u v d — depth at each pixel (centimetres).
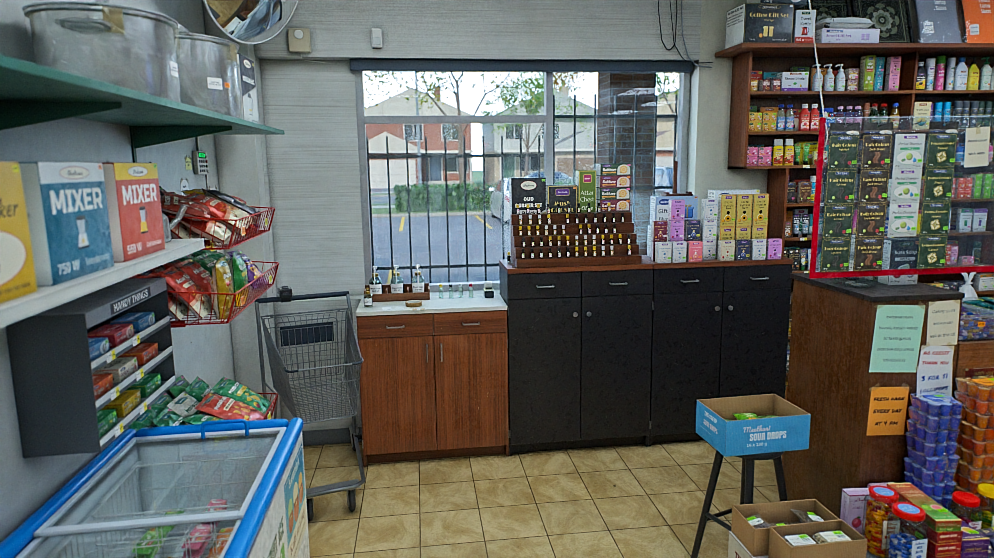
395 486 368.7
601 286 393.0
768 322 411.1
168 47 196.9
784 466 321.6
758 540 245.0
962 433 263.2
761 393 418.3
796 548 230.4
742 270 403.3
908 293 259.5
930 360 262.7
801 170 438.5
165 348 245.2
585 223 406.0
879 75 418.5
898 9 425.4
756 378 416.2
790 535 244.8
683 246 398.0
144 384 229.3
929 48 404.4
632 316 398.6
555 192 410.2
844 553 234.1
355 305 414.3
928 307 259.1
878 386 261.8
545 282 388.0
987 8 430.1
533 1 399.2
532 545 310.2
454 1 393.2
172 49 199.5
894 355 260.5
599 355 399.8
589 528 324.0
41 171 143.0
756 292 406.8
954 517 231.8
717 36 417.5
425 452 401.2
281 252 414.8
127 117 219.4
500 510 341.7
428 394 389.4
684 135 438.2
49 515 185.4
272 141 403.5
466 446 397.8
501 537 317.2
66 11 178.6
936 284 444.2
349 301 401.8
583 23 405.2
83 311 185.7
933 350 262.2
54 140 208.5
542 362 395.7
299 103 402.1
